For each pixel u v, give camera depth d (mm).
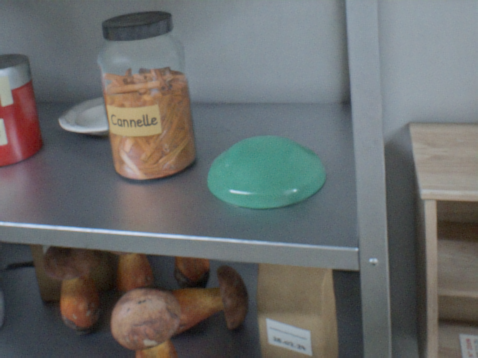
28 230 737
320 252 630
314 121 976
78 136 1017
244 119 1017
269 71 1087
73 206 772
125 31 784
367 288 622
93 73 1194
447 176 830
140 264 1059
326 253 628
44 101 1243
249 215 706
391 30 1008
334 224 668
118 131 809
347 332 967
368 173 592
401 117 1038
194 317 983
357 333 962
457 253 958
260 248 650
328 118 983
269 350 896
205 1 1090
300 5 1042
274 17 1060
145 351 829
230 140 934
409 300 1116
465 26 972
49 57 1214
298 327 852
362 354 916
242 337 981
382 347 634
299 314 848
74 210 761
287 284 867
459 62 988
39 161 928
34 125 961
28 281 1195
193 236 673
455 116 1011
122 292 1059
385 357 636
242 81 1107
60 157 935
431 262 830
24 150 939
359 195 600
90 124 1050
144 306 817
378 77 567
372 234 606
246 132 959
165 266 1200
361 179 596
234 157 777
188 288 1023
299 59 1066
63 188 827
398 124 1042
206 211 725
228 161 777
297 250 637
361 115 580
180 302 988
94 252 992
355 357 912
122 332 799
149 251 693
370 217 603
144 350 829
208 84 1128
